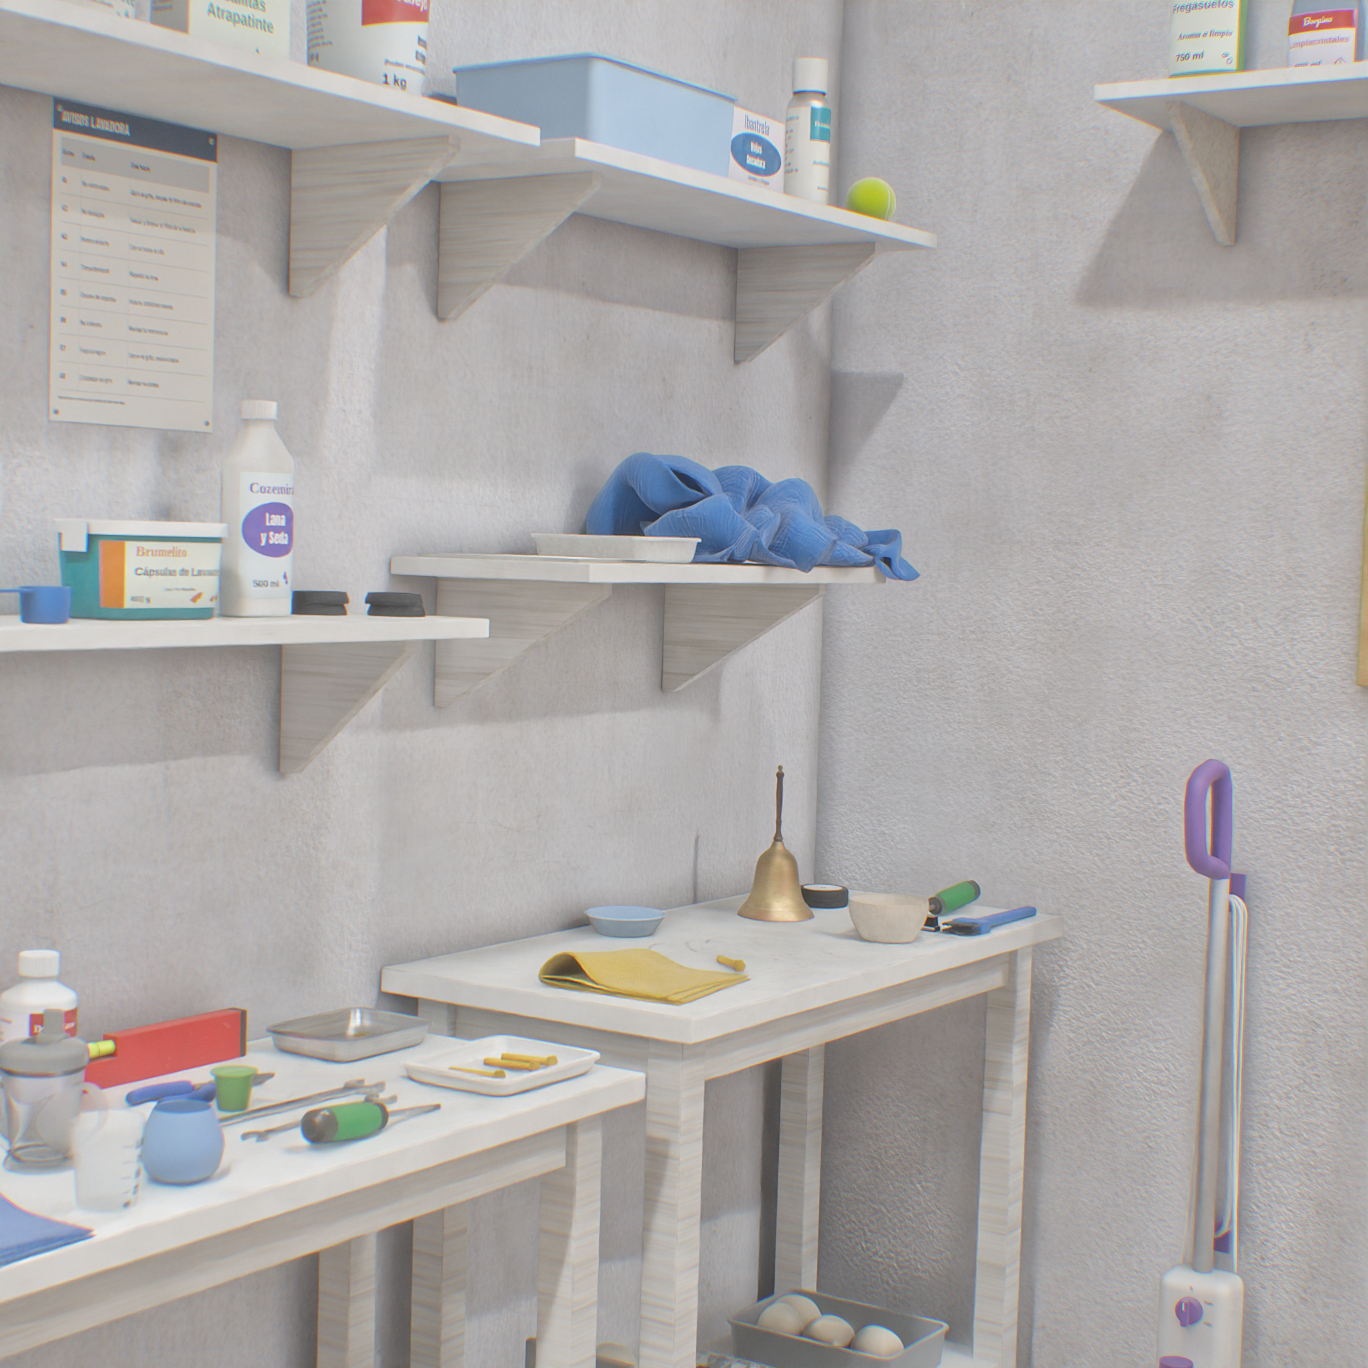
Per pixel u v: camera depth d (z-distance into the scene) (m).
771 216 2.820
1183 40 2.896
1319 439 2.974
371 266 2.542
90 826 2.256
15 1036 2.019
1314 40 2.809
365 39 2.268
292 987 2.506
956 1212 3.301
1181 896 3.098
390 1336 2.676
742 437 3.182
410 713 2.640
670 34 2.985
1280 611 3.010
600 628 2.935
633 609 2.992
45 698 2.201
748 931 2.936
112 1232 1.777
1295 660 3.001
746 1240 3.315
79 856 2.247
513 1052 2.409
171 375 2.308
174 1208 1.844
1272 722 3.021
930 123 3.265
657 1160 2.458
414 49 2.297
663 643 3.050
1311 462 2.981
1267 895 3.033
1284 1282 3.038
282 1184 1.928
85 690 2.241
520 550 2.790
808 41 3.263
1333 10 2.793
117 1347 2.326
